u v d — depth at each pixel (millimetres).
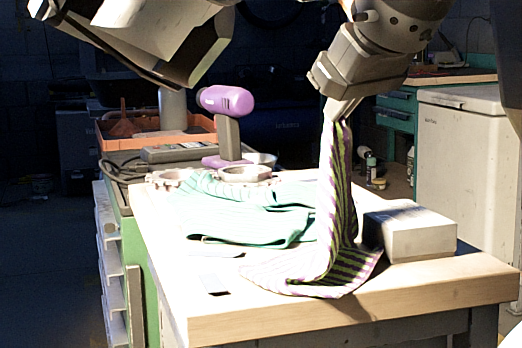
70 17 452
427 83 3336
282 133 5613
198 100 1549
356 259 818
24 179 5374
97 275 3316
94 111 3203
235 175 1244
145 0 420
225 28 466
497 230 2821
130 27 437
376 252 839
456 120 2965
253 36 5846
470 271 817
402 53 708
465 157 2922
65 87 4796
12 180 5458
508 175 2781
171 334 1341
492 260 852
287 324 747
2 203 4743
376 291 769
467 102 2866
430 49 4332
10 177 5539
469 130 2876
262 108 5620
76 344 2601
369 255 826
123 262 1415
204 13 438
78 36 499
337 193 793
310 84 6076
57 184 5279
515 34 416
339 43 717
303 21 5941
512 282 817
